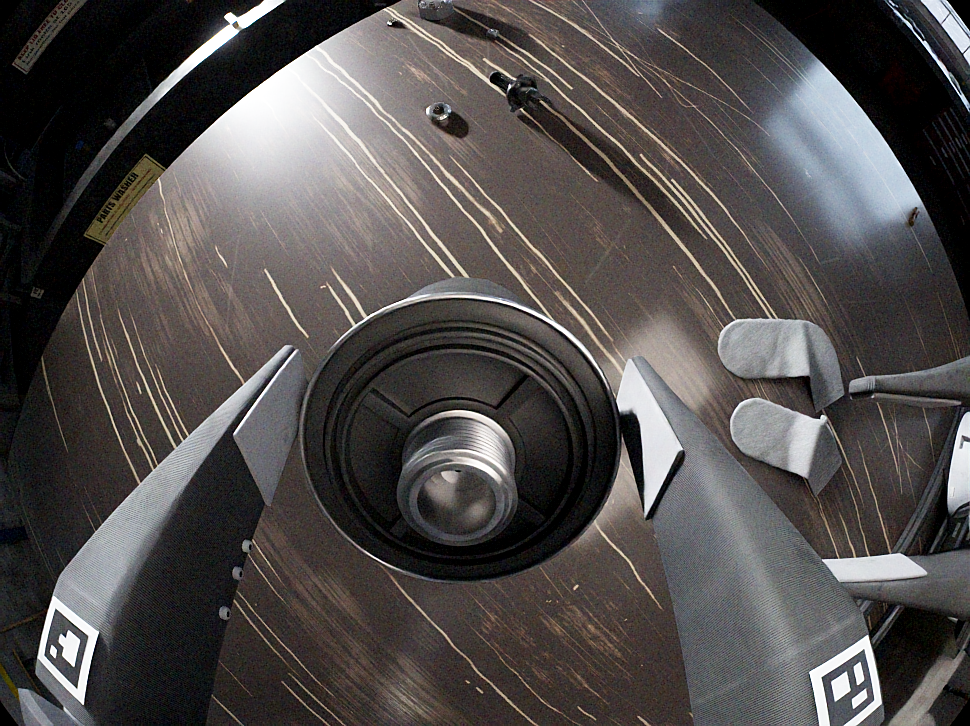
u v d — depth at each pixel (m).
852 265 0.378
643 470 0.082
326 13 0.485
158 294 0.392
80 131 0.539
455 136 0.398
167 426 0.378
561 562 0.359
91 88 0.472
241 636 0.355
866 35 1.247
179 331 0.387
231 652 0.353
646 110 0.398
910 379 0.054
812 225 0.383
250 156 0.404
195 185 0.404
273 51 0.490
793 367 0.363
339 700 0.347
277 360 0.088
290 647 0.354
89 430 0.381
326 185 0.396
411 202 0.392
